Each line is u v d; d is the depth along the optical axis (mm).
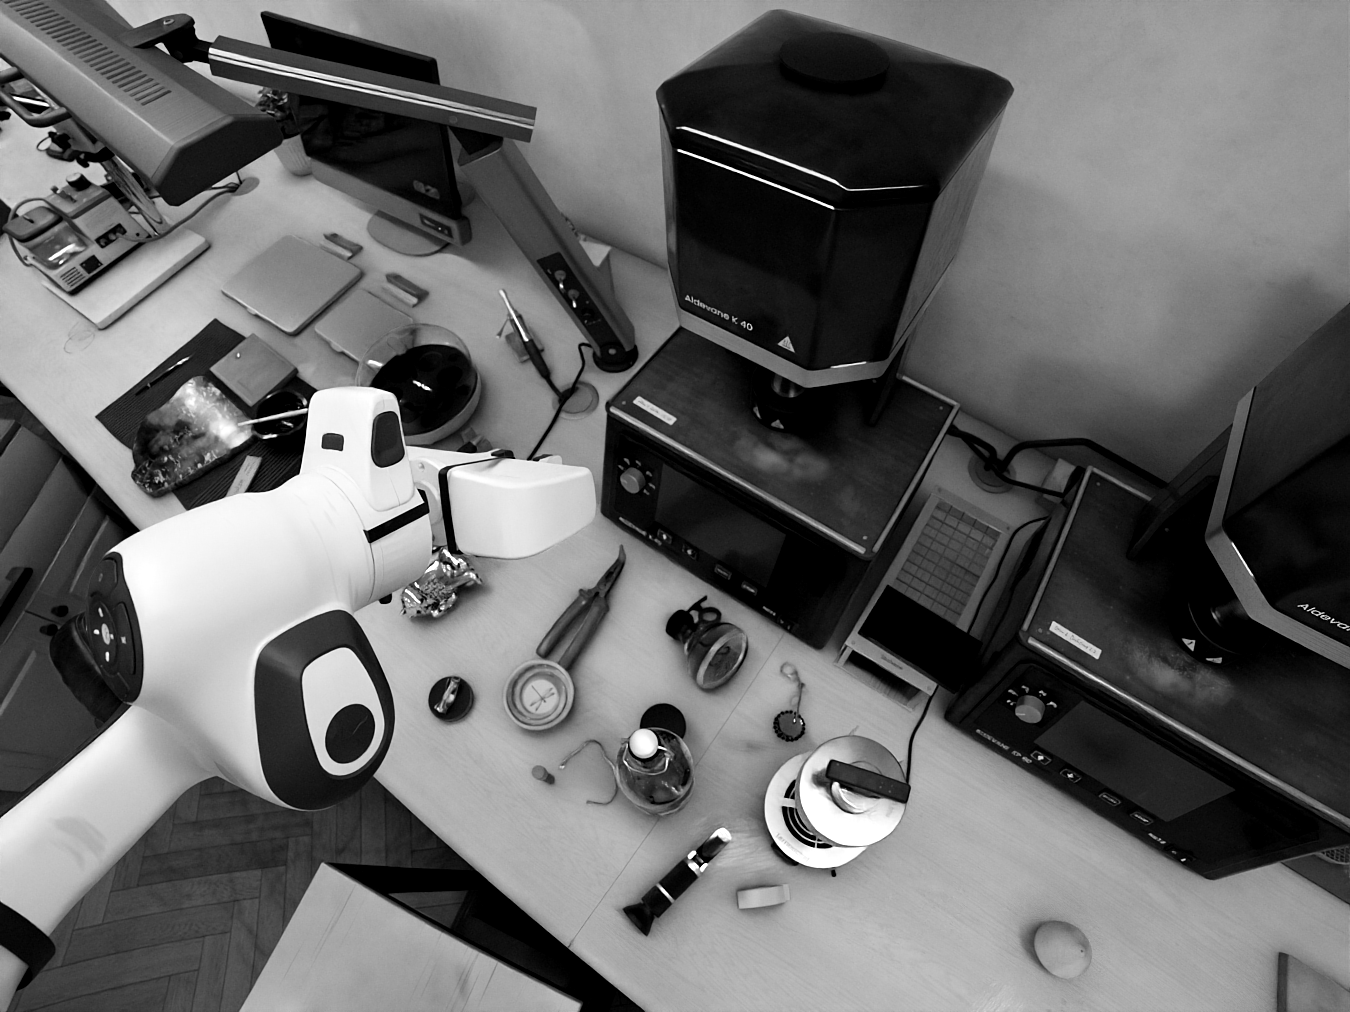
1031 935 740
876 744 639
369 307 1319
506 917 1385
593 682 933
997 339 993
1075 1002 703
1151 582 735
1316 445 434
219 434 1160
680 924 770
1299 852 647
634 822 836
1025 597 781
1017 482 994
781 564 862
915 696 861
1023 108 722
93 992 1500
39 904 306
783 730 875
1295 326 703
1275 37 550
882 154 455
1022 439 1106
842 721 890
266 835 1673
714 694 918
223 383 1250
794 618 907
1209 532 532
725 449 855
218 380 1254
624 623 976
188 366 1281
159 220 1463
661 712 885
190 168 548
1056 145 730
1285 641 689
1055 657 696
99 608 286
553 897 791
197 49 704
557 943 1355
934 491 963
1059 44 650
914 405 878
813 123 468
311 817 1697
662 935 764
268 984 761
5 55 688
